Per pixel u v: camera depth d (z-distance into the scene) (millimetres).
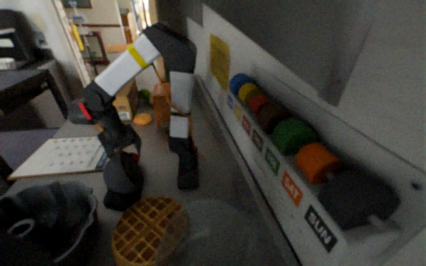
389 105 176
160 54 432
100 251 446
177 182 609
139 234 443
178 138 576
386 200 156
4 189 825
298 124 250
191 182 610
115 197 551
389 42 171
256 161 497
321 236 194
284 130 252
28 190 479
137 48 440
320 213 192
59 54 1908
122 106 894
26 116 1563
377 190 159
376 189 160
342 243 169
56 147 751
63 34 1826
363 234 169
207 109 940
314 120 266
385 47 174
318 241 200
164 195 579
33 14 1708
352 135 211
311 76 216
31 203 490
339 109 228
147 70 3133
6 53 1656
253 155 512
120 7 7051
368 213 162
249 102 378
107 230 487
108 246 455
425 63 149
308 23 183
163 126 887
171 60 439
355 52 198
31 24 1745
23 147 1121
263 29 176
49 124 1693
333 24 189
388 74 174
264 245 432
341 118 227
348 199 163
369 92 192
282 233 401
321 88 229
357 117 207
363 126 202
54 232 441
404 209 171
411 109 161
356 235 168
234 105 419
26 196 479
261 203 444
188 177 627
